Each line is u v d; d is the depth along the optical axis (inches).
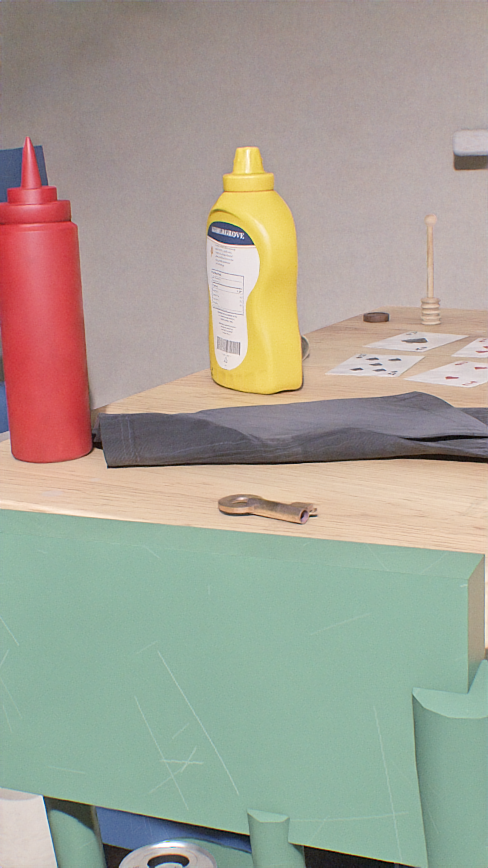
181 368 71.18
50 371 33.28
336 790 12.71
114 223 71.30
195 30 65.99
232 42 65.06
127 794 13.73
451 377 41.93
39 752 14.06
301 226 65.40
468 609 11.75
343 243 64.41
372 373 43.10
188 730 13.23
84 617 13.40
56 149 72.19
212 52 65.77
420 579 11.83
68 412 33.70
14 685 13.97
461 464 32.17
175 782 13.45
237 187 40.06
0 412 54.65
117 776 13.72
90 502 30.39
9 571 13.64
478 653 12.26
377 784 12.52
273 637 12.58
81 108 70.70
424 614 11.90
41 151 56.70
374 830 12.65
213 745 13.15
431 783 12.04
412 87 60.75
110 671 13.43
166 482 31.74
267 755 12.93
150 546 12.90
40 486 31.88
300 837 13.01
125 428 32.95
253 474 32.10
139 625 13.16
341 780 12.66
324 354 46.87
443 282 62.16
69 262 33.05
